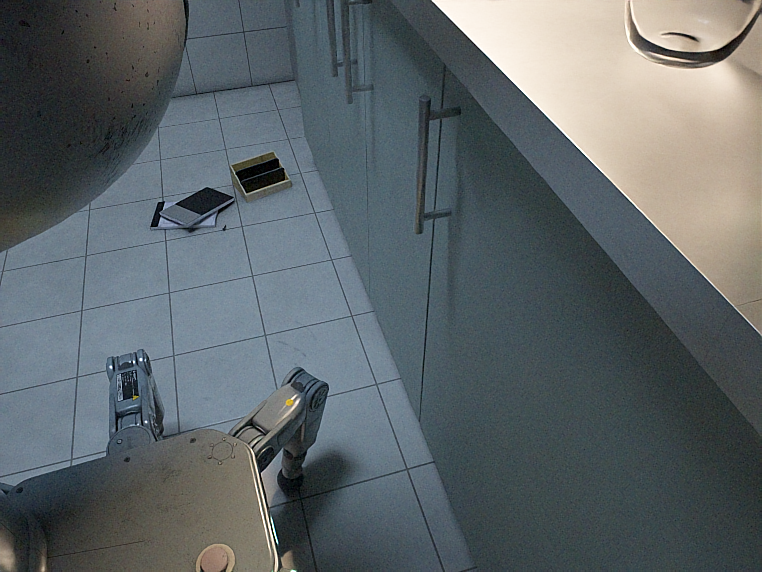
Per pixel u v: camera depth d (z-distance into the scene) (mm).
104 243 1589
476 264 653
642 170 331
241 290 1463
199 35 2044
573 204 365
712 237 290
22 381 1271
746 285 267
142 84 201
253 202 1714
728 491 342
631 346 406
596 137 356
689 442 367
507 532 735
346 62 876
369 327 1376
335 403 1230
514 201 533
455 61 493
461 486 896
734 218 301
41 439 1171
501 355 637
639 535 444
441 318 820
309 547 1022
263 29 2093
